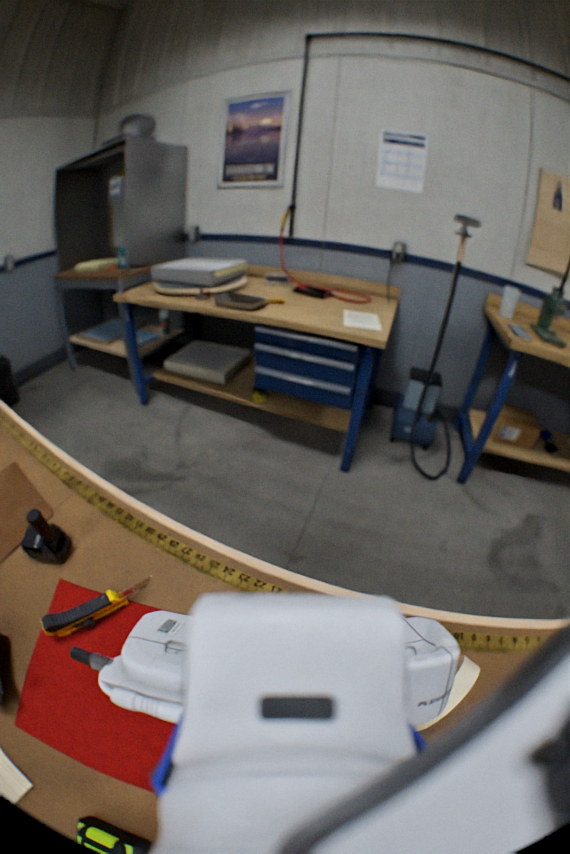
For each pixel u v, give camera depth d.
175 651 0.123
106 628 0.283
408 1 0.762
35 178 1.530
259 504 1.446
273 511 1.418
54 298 2.225
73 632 0.259
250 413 2.078
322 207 1.750
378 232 1.719
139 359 1.876
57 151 1.589
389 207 1.621
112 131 1.809
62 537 0.362
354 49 1.105
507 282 1.572
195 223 2.065
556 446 1.596
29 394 1.973
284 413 1.779
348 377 1.382
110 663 0.103
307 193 1.731
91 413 1.887
